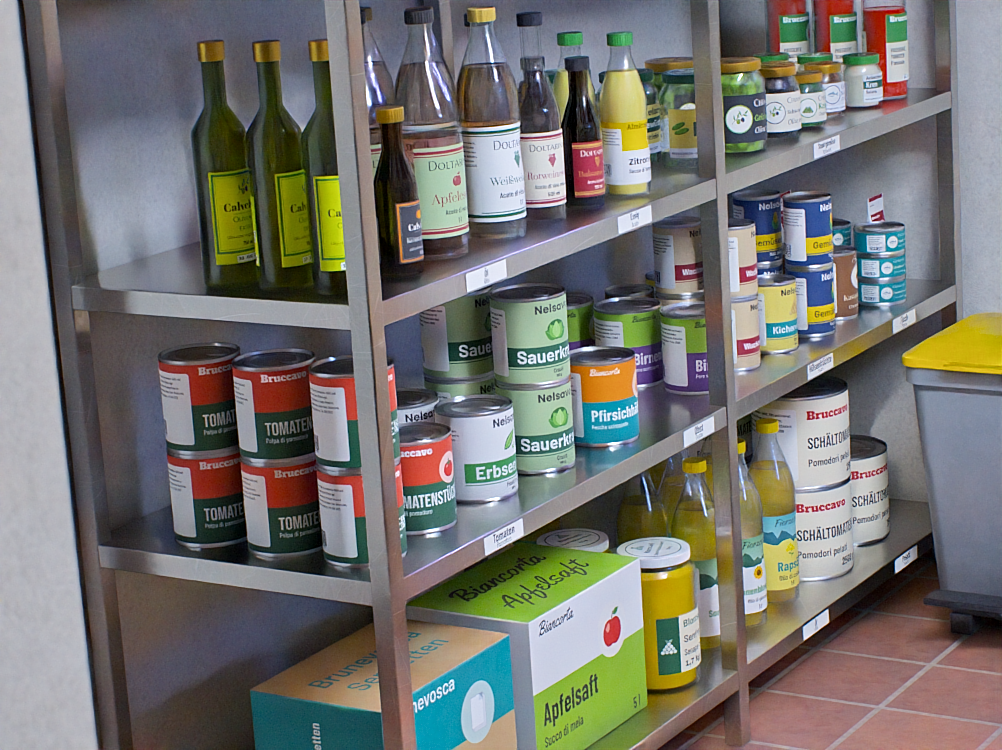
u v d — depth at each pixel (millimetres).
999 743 3777
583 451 3519
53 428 1119
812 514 4152
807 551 4166
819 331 4088
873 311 4243
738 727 3820
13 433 1097
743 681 3812
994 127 4377
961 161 4423
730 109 3786
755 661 3846
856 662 4141
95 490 3225
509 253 3184
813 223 4048
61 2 3166
